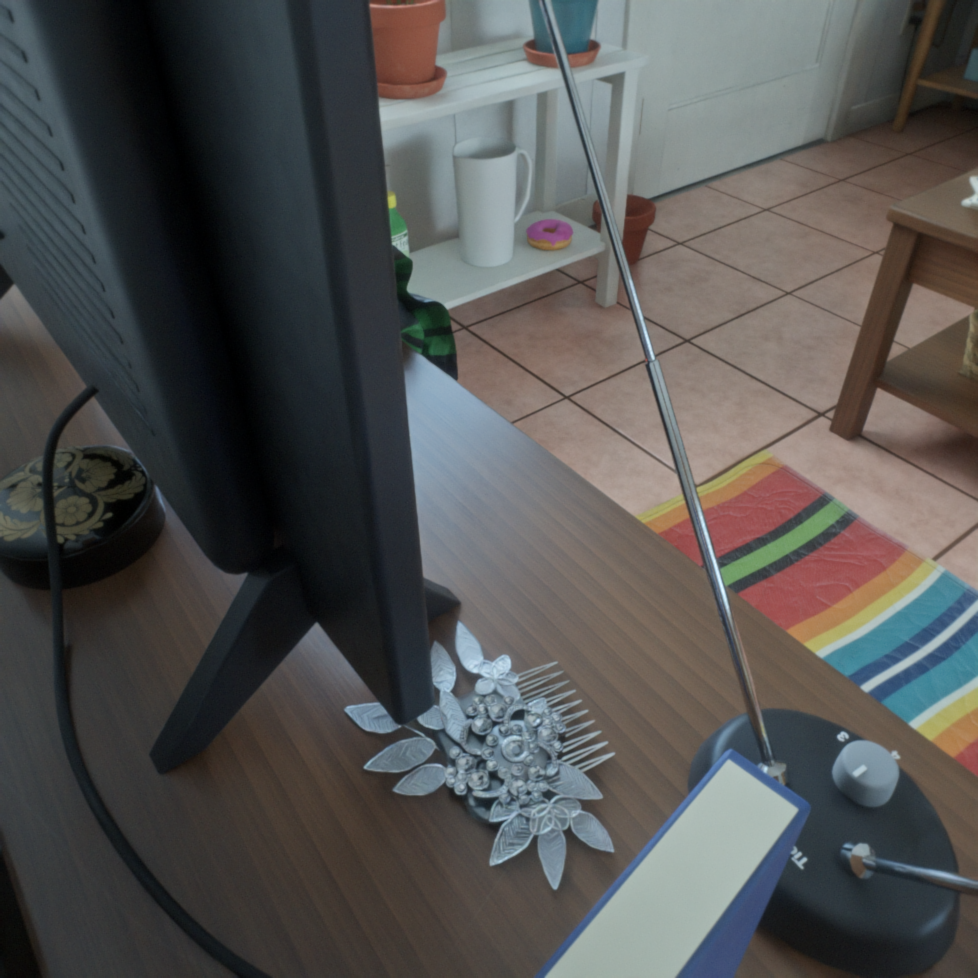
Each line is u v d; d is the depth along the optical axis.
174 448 0.360
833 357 1.750
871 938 0.341
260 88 0.225
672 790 0.419
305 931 0.371
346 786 0.424
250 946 0.367
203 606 0.516
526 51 1.561
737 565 1.296
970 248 1.207
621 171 1.724
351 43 0.205
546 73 1.524
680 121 2.283
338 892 0.384
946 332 1.573
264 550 0.407
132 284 0.306
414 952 0.364
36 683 0.474
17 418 0.669
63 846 0.402
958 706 1.098
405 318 0.748
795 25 2.380
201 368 0.333
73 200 0.311
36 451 0.636
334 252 0.234
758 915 0.218
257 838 0.404
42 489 0.486
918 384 1.445
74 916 0.378
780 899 0.355
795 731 0.408
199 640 0.496
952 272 1.272
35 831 0.408
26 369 0.723
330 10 0.198
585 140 0.332
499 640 0.493
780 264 2.073
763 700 0.459
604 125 2.122
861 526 1.351
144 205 0.289
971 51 2.819
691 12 2.121
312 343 0.271
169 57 0.271
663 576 0.529
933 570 1.276
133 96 0.269
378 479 0.289
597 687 0.467
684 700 0.459
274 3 0.199
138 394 0.372
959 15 2.825
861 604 1.232
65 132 0.277
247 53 0.222
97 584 0.531
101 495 0.533
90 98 0.264
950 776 0.423
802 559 1.303
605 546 0.550
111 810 0.416
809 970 0.356
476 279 1.715
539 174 1.916
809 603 1.236
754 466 1.469
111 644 0.495
